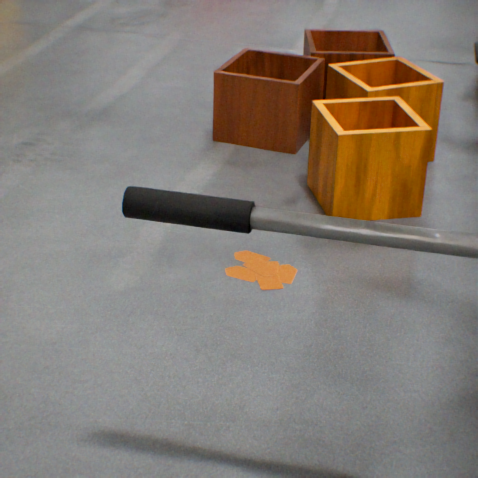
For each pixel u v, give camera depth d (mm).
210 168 1636
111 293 1282
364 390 1110
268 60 1791
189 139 1744
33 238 1409
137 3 2534
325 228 815
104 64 2098
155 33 2305
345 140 1411
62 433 1034
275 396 1097
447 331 1220
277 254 1383
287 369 1143
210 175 1612
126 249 1387
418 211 1490
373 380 1127
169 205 837
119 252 1378
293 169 1640
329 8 2532
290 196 1549
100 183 1576
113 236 1420
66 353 1161
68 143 1717
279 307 1261
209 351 1171
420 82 1611
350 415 1070
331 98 1690
